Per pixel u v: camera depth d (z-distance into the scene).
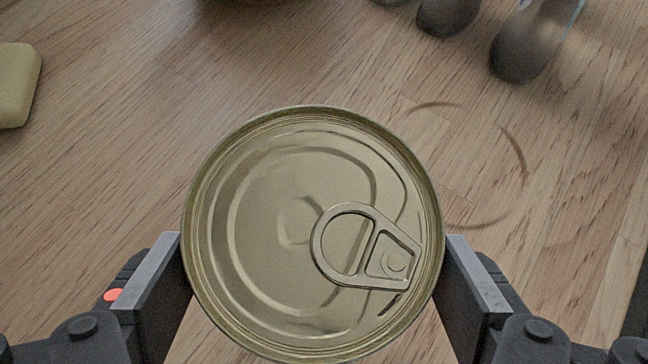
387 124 0.310
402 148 0.120
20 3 0.347
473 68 0.339
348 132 0.121
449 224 0.276
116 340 0.078
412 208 0.117
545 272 0.265
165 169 0.284
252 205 0.115
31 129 0.293
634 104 0.330
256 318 0.107
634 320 1.165
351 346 0.107
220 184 0.115
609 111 0.326
